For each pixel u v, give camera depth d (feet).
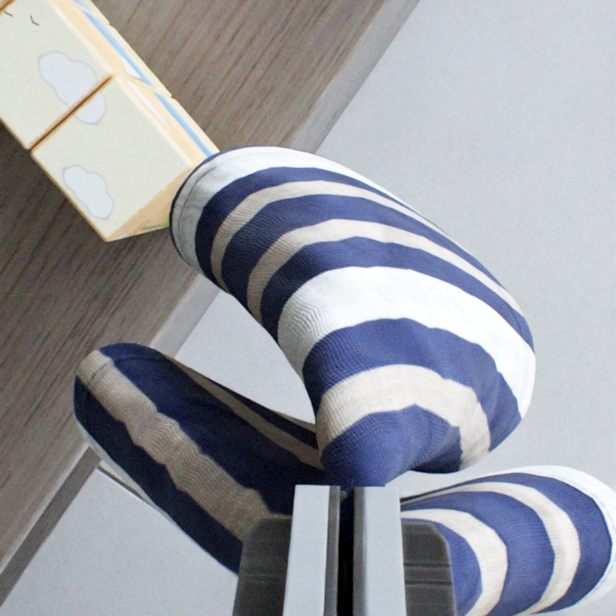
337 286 0.709
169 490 0.749
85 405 0.866
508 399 0.852
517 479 0.804
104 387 0.847
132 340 1.700
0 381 1.717
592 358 3.354
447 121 3.305
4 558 1.746
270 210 0.826
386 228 0.835
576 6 3.254
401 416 0.622
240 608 0.503
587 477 0.822
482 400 0.780
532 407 3.378
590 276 3.330
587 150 3.293
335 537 0.530
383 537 0.530
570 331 3.349
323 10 1.637
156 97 1.454
